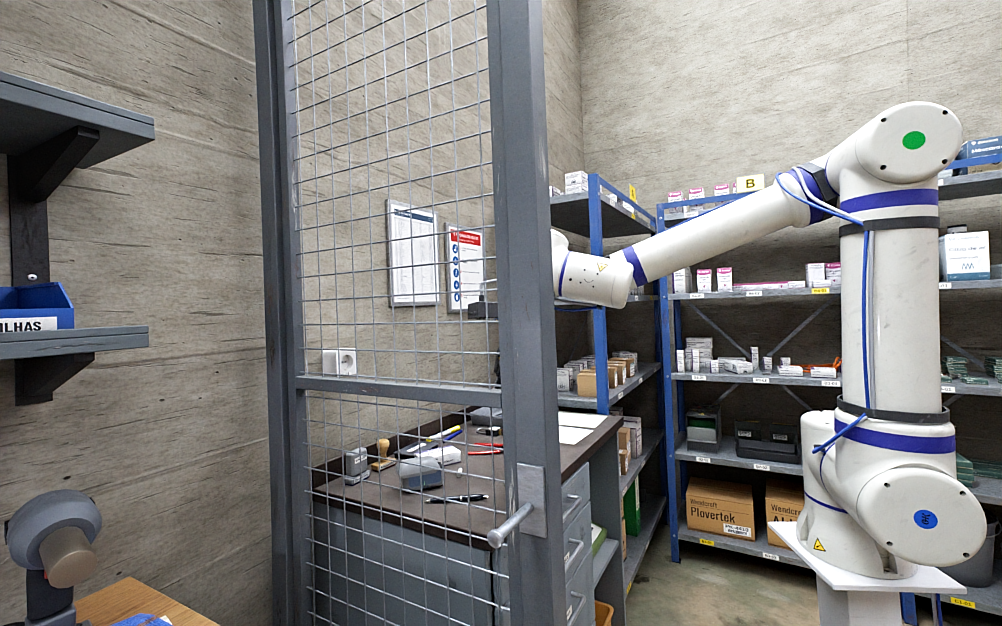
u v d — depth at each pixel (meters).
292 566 0.914
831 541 0.907
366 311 1.229
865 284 0.746
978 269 1.694
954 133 0.705
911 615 1.756
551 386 0.636
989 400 1.988
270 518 0.966
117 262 0.756
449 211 1.585
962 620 1.783
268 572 0.959
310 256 1.080
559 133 2.531
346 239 1.178
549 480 0.618
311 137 1.096
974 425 2.012
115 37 0.772
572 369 1.994
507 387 0.656
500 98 0.658
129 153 0.778
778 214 0.926
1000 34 1.971
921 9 2.091
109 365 0.742
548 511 0.612
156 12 0.826
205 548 0.856
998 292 1.972
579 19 2.900
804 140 2.303
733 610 1.839
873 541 0.876
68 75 0.719
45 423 0.678
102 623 0.634
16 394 0.652
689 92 2.574
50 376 0.611
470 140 1.722
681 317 2.607
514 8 0.631
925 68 2.082
